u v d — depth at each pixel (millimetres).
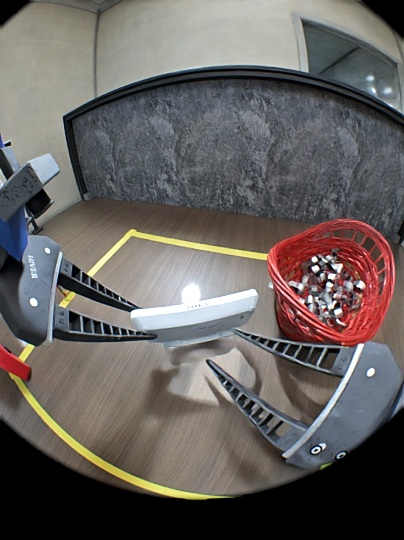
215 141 538
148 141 612
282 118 419
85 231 589
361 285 243
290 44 482
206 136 537
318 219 550
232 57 663
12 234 56
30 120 568
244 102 432
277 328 263
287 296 170
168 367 214
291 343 97
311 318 138
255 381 180
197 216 654
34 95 505
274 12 343
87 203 842
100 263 437
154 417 128
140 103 527
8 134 449
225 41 600
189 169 628
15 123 468
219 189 634
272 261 233
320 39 656
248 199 616
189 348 247
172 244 511
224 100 448
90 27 515
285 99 380
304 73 282
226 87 420
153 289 367
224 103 454
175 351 241
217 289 363
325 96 317
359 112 284
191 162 610
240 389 87
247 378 188
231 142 522
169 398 163
